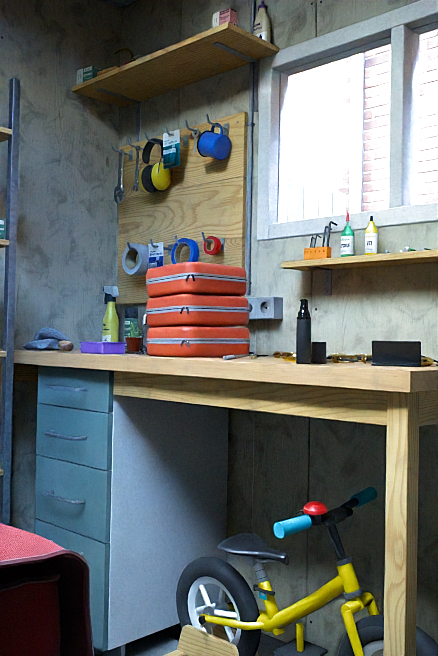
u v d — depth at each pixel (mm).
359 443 1953
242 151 2270
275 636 2144
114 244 2757
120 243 2708
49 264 2543
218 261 2333
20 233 2457
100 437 1938
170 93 2555
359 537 1945
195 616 2001
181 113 2510
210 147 2250
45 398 2139
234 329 1885
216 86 2389
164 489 2065
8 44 2423
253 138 2263
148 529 2020
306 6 2126
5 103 2415
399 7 1902
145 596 2012
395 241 1891
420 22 1875
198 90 2451
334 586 1640
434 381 1313
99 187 2704
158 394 1788
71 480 2030
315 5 2102
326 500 2026
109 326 2584
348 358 1583
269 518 2173
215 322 1838
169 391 1759
